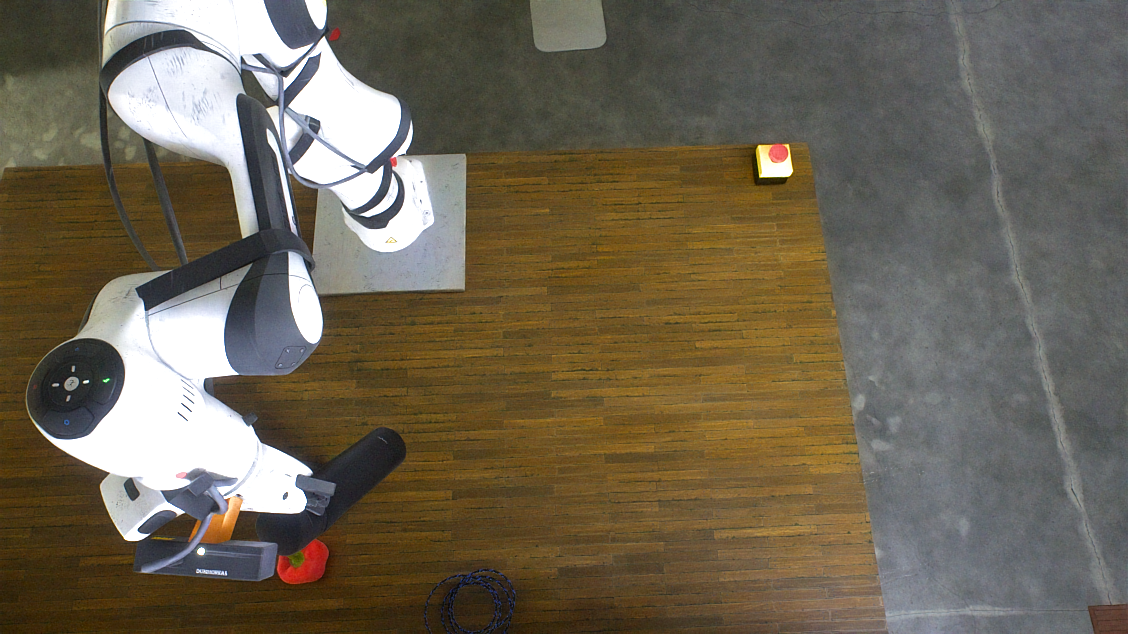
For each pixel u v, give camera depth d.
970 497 2.061
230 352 0.506
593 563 1.166
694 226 1.364
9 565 1.157
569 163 1.405
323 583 1.153
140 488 0.546
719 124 2.456
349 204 1.154
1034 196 2.378
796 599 1.151
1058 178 2.400
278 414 1.240
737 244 1.352
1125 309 2.251
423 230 1.336
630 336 1.292
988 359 2.195
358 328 1.292
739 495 1.203
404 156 1.387
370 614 1.139
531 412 1.245
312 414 1.241
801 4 2.625
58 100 2.464
